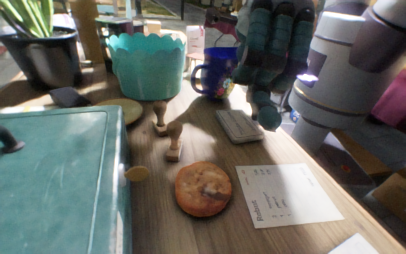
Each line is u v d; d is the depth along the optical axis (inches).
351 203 11.18
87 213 5.57
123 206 6.89
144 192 10.23
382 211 44.96
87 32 22.54
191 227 9.00
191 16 325.47
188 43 28.59
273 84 13.29
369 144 67.46
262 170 12.46
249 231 9.15
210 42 172.67
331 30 26.67
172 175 11.37
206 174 10.92
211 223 9.27
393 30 21.08
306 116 33.13
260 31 10.77
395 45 22.00
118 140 8.30
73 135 8.18
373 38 22.70
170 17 260.78
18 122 8.47
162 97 18.34
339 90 28.19
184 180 10.42
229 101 19.91
